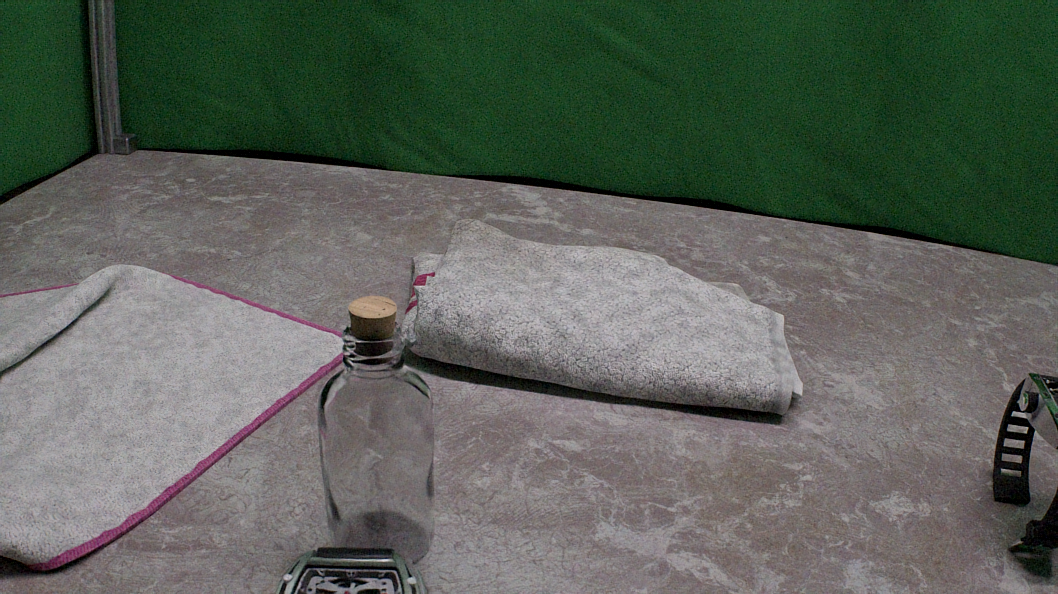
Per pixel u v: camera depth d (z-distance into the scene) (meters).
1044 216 0.595
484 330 0.381
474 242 0.442
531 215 0.606
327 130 0.701
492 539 0.291
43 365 0.363
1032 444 0.358
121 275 0.440
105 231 0.531
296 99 0.695
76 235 0.522
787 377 0.378
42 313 0.389
